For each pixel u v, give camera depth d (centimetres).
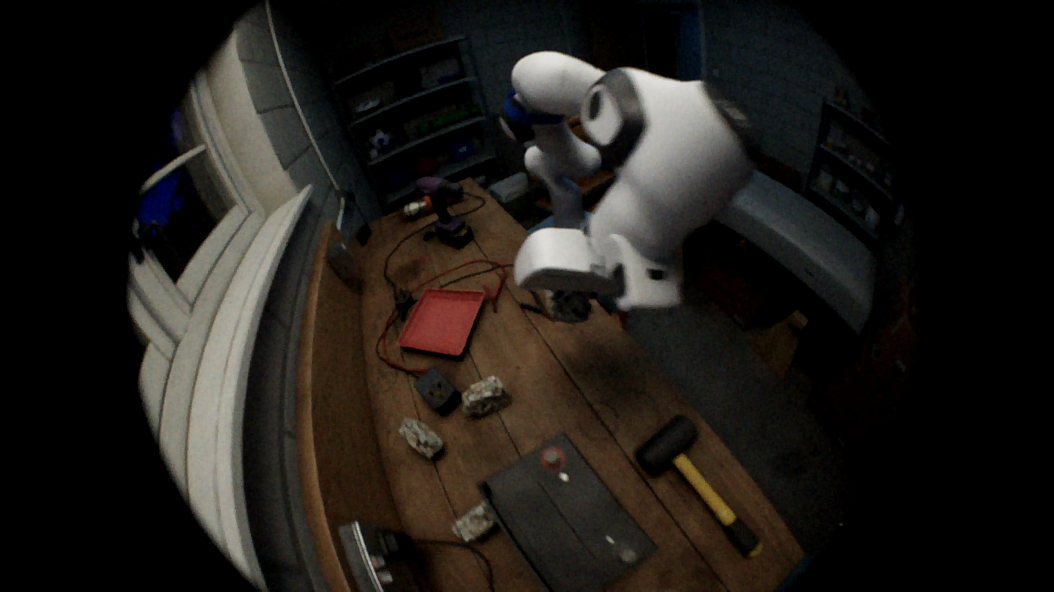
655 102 17.2
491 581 29.2
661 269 24.5
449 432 49.4
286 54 65.8
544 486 28.0
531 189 211.7
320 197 88.6
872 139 69.2
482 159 251.6
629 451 41.5
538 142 70.9
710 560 24.2
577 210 95.2
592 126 22.8
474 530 31.8
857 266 61.6
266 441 24.7
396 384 58.4
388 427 51.5
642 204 20.9
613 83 19.3
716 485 33.1
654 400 46.5
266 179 59.5
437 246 91.3
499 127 262.0
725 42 157.8
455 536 35.6
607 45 232.4
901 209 59.9
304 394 36.2
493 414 50.7
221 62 23.5
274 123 56.5
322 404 38.1
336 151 135.2
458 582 29.4
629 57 254.2
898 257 81.5
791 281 89.6
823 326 78.3
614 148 21.1
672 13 236.9
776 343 111.5
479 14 185.4
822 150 133.4
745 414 109.2
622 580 26.5
